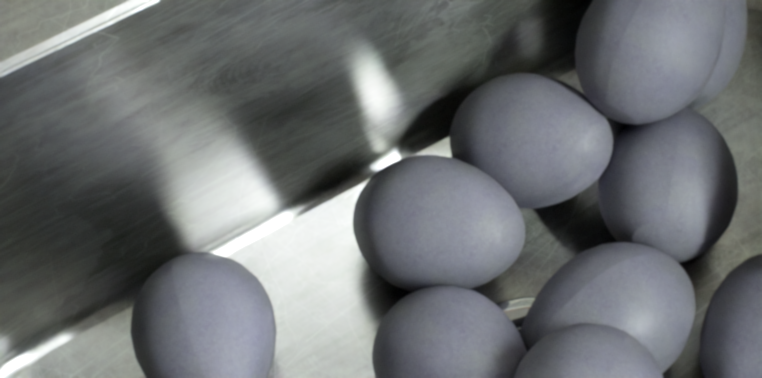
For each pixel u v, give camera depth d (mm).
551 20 719
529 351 601
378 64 668
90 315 685
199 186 662
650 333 627
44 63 553
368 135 705
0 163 580
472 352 608
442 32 677
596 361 576
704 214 656
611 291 628
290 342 681
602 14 656
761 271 640
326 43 637
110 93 585
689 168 656
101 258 661
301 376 673
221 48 602
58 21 553
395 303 690
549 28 724
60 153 595
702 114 739
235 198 683
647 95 651
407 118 713
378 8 639
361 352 679
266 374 639
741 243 705
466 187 649
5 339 664
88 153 604
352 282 695
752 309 629
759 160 727
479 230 642
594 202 715
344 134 694
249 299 635
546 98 668
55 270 649
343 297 692
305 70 642
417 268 652
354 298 692
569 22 729
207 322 620
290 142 675
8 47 548
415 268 653
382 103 692
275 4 600
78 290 669
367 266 699
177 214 668
